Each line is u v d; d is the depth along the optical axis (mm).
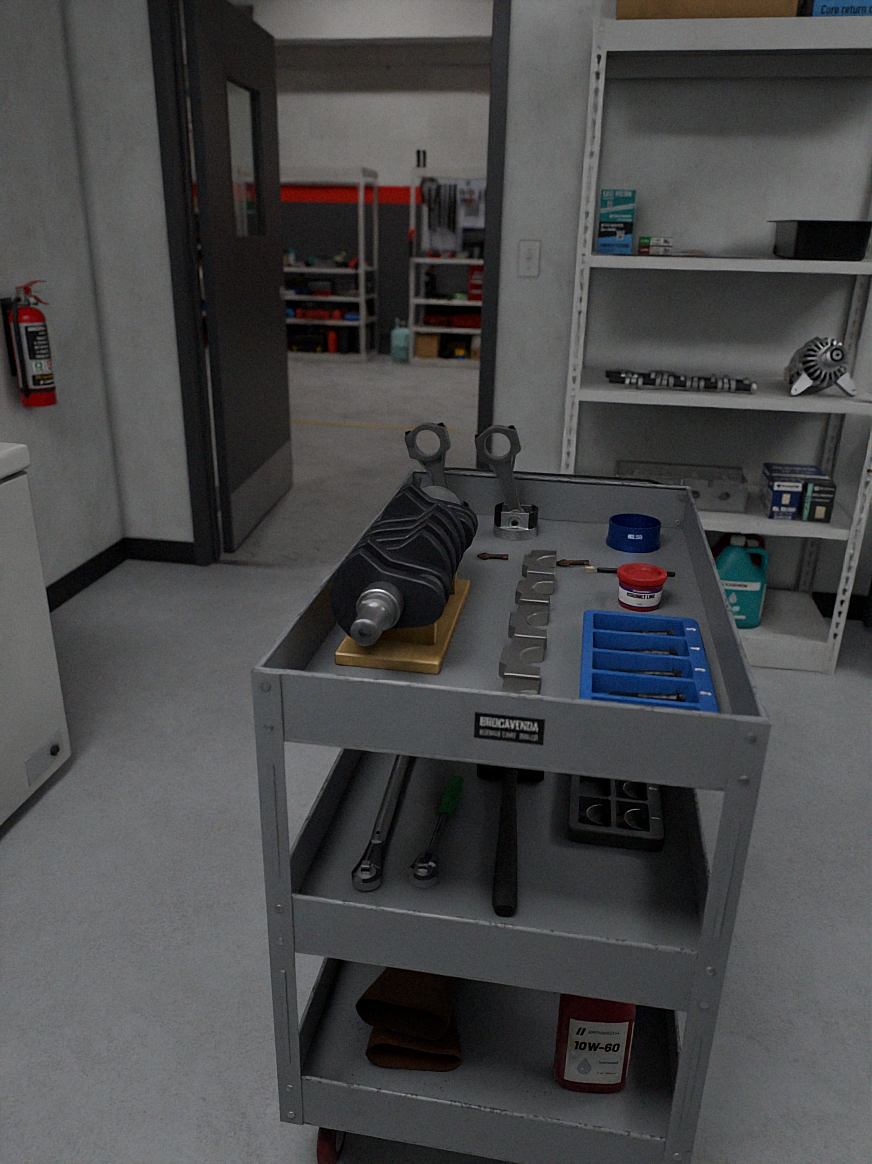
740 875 966
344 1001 1435
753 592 2882
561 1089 1295
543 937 1047
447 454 5547
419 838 1334
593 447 3217
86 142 3135
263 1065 1501
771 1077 1497
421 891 1228
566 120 2849
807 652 2862
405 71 8678
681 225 2903
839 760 2403
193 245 3265
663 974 1037
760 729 899
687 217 2891
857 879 1961
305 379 8117
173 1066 1496
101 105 3081
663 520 1745
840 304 2906
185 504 3587
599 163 2878
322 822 1319
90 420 3365
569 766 956
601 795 1434
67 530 3274
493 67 2820
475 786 1461
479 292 8681
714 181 2840
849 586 2758
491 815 1389
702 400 2634
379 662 1165
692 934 1162
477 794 1440
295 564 3708
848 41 2253
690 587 1459
